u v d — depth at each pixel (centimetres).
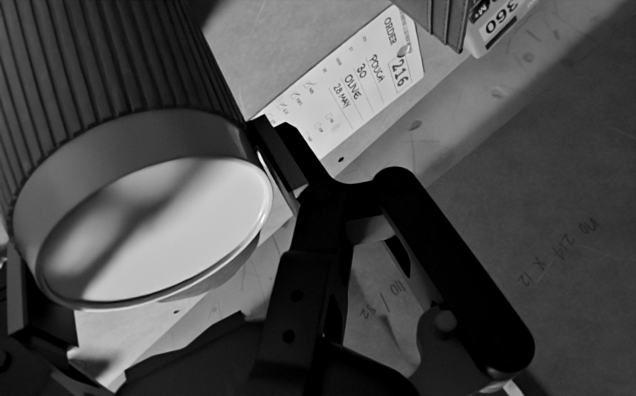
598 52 33.3
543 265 32.8
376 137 38.6
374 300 38.3
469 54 36.2
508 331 8.1
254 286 44.6
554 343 31.5
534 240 33.4
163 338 48.9
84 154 9.1
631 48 32.1
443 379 8.7
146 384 8.9
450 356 8.9
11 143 9.4
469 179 36.5
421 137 39.5
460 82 38.7
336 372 8.5
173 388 8.8
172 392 8.7
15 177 9.4
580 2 35.0
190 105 10.6
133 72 10.3
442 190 37.3
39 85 9.7
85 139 9.2
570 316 31.3
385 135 41.1
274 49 23.2
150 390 8.8
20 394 9.1
